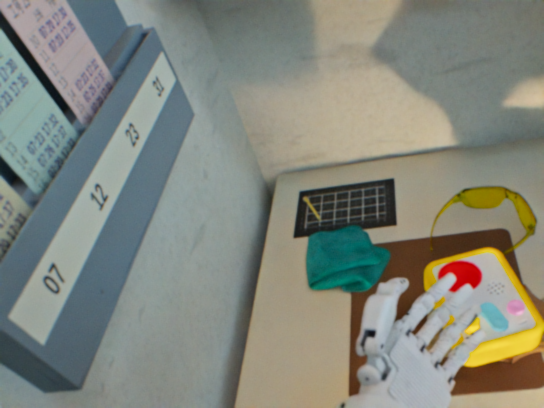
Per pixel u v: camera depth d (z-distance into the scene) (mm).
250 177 843
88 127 382
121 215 413
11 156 318
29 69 341
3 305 289
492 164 811
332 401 583
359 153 881
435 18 700
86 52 404
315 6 686
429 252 703
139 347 471
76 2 420
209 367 619
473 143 867
